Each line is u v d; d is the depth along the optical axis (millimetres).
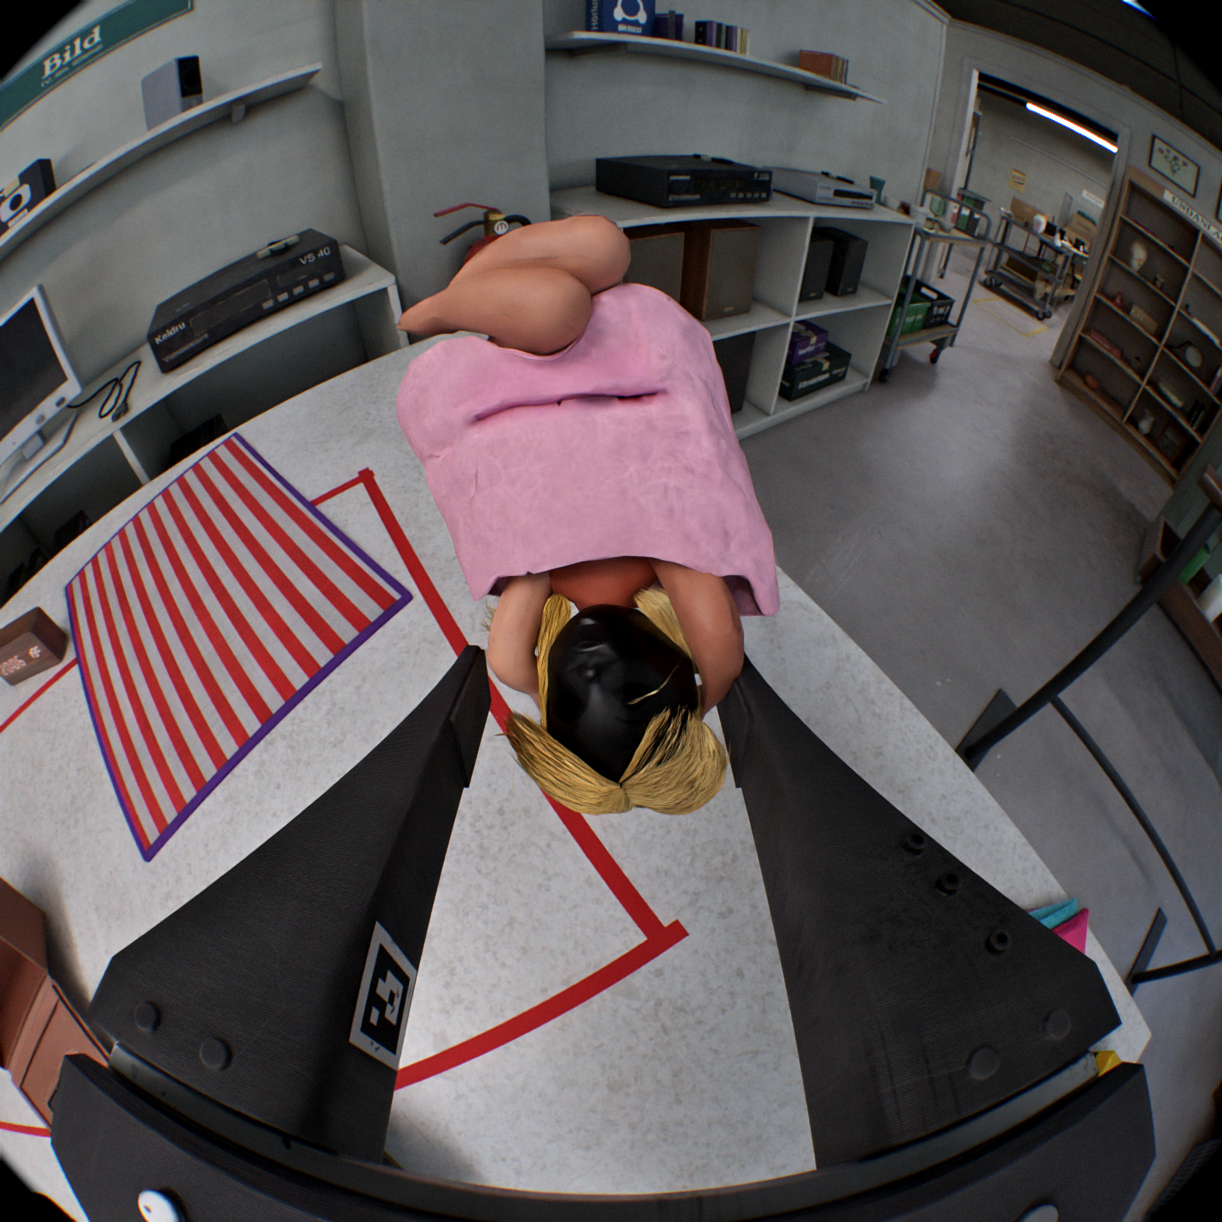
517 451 104
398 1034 56
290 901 56
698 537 104
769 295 1477
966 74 1563
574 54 806
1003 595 1451
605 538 104
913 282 1634
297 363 1119
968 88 1661
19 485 521
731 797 358
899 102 1309
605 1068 252
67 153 267
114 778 333
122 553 492
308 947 50
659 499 101
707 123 1175
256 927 51
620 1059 256
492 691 403
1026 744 1159
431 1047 254
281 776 357
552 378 102
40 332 414
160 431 831
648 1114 231
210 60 354
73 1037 157
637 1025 269
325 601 446
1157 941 715
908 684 1279
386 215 793
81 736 355
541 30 577
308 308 710
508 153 812
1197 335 1400
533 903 316
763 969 288
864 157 1540
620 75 927
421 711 100
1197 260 1046
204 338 649
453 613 444
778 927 74
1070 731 1168
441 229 881
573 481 101
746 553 108
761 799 91
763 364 1680
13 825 278
